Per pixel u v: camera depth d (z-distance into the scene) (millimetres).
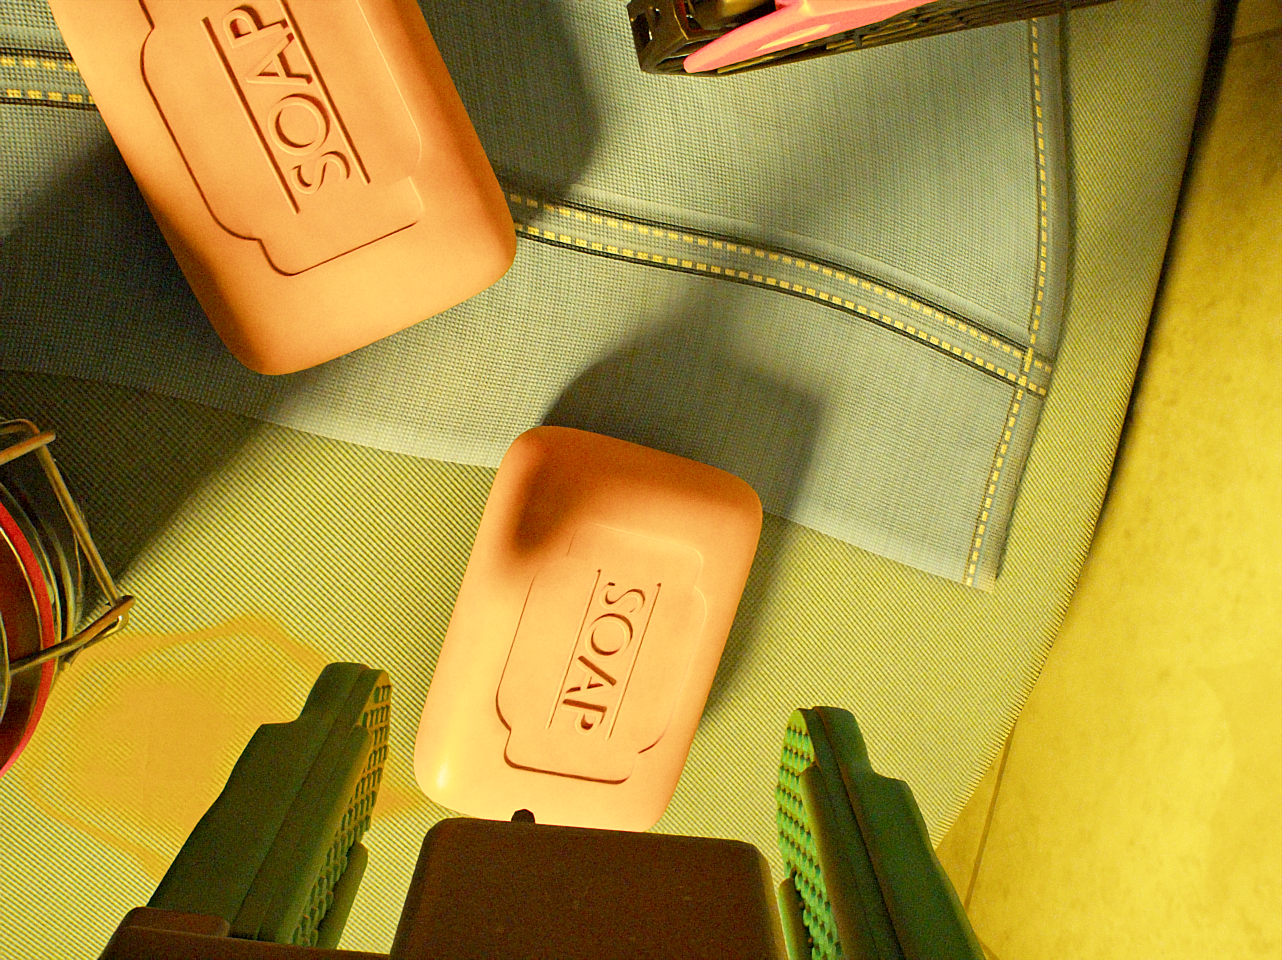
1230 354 283
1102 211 274
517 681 221
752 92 239
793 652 271
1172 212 284
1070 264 274
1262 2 286
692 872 89
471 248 201
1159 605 294
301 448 226
